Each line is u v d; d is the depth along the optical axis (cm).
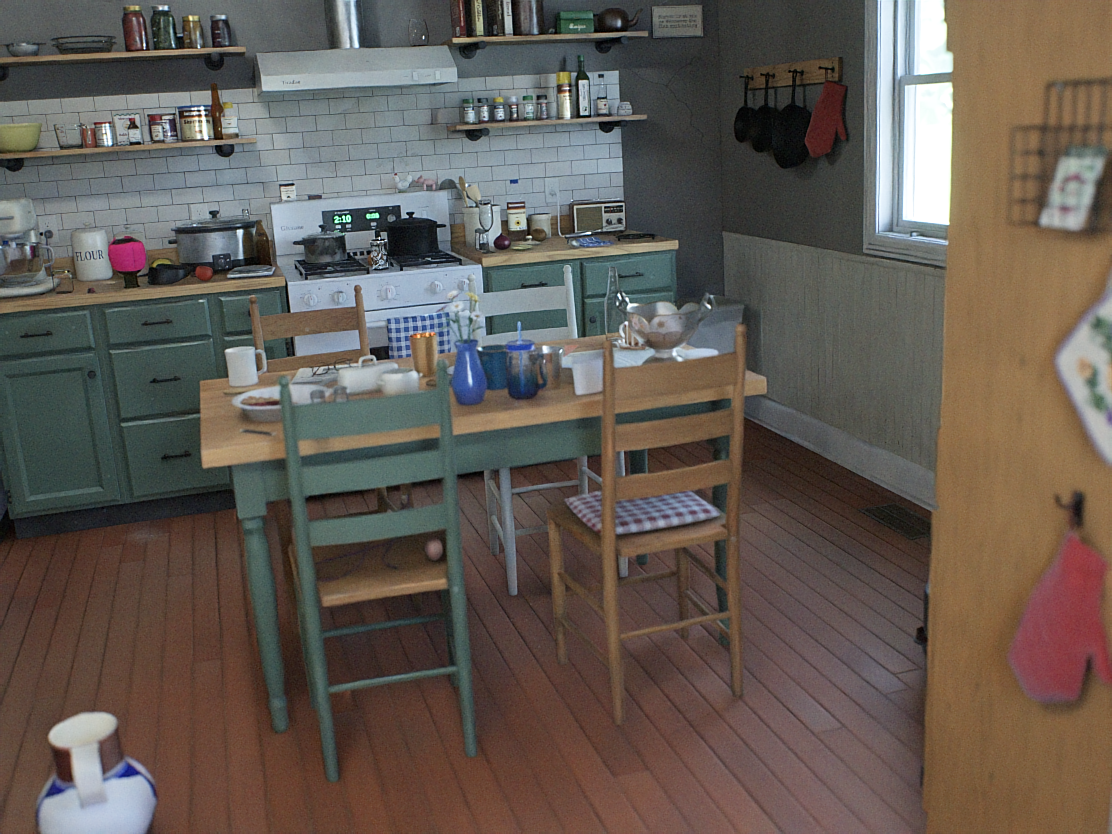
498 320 463.7
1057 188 161.9
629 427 258.6
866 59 412.9
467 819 243.3
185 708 297.7
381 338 449.2
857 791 245.1
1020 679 180.2
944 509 203.9
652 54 521.9
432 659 317.7
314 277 453.5
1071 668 171.8
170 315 425.4
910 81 403.6
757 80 494.0
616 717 277.2
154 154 468.7
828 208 455.4
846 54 428.4
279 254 485.0
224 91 471.2
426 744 274.0
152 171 469.9
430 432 270.3
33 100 450.8
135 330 422.9
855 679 293.0
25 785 265.1
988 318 185.3
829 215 455.4
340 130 488.6
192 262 452.4
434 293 451.3
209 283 426.1
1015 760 192.9
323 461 269.8
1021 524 183.9
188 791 259.4
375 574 261.1
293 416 235.4
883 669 297.3
